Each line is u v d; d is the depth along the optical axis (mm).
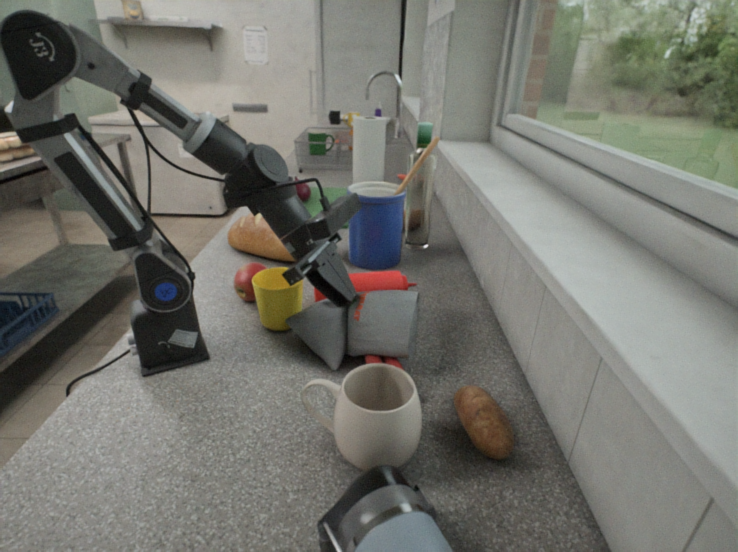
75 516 415
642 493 353
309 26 3810
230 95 4063
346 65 3320
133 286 2736
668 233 564
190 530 405
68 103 3559
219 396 566
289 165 1827
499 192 855
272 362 632
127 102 480
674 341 399
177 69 3968
